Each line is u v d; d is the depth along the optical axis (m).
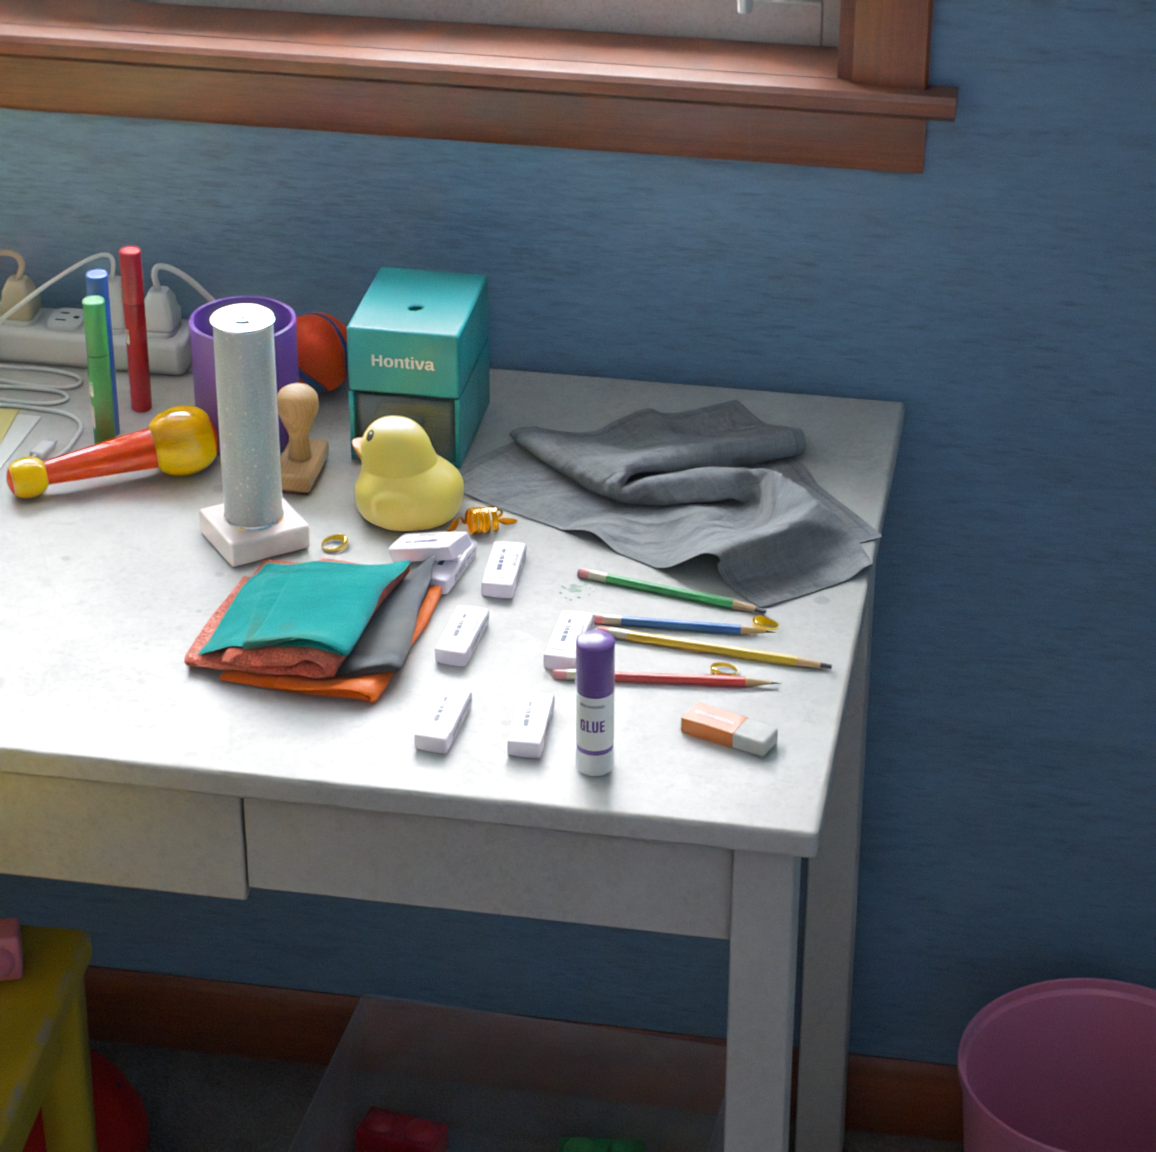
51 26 2.485
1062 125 2.372
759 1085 2.114
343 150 2.491
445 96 2.442
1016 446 2.510
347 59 2.425
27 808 2.119
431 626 2.204
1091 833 2.676
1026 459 2.514
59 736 2.085
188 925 2.905
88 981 2.950
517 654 2.172
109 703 2.120
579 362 2.545
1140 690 2.599
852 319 2.482
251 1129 2.871
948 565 2.574
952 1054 2.818
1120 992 2.655
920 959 2.773
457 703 2.097
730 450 2.381
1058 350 2.463
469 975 2.874
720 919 2.060
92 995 2.956
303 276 2.552
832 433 2.451
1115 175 2.384
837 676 2.147
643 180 2.456
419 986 2.891
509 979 2.868
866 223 2.440
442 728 2.071
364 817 2.072
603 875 2.059
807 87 2.372
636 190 2.462
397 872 2.089
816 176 2.428
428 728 2.071
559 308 2.524
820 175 2.427
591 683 2.008
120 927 2.921
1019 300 2.448
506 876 2.074
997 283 2.445
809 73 2.394
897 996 2.797
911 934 2.762
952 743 2.658
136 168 2.532
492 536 2.313
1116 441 2.492
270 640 2.121
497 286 2.525
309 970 2.905
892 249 2.447
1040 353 2.467
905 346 2.485
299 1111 2.893
